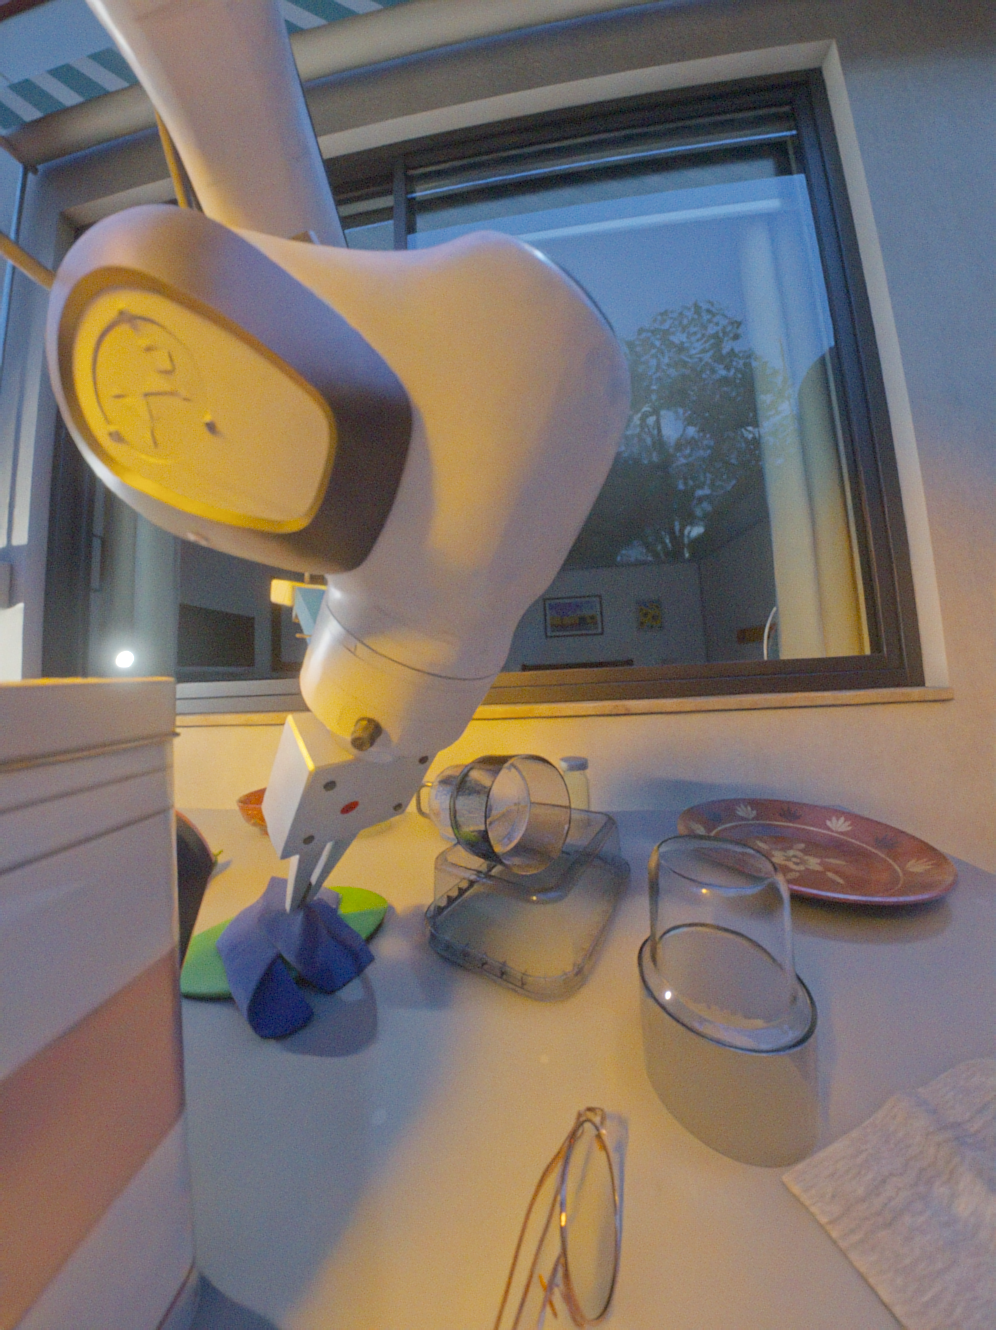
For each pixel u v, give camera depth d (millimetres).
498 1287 119
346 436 95
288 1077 193
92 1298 88
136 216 83
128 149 830
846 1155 146
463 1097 182
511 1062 199
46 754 92
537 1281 120
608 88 711
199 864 177
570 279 95
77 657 830
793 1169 143
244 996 228
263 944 273
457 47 738
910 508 604
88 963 97
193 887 166
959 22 616
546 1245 129
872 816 562
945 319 591
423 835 503
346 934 285
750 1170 146
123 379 89
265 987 241
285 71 139
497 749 637
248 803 541
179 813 193
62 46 894
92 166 841
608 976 254
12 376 826
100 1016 98
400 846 473
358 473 101
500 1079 190
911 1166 140
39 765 89
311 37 698
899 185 613
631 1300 115
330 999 244
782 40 654
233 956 258
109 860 105
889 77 626
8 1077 79
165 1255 107
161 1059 113
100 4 117
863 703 567
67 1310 83
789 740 584
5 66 918
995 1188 127
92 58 688
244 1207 141
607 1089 182
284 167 152
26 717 88
